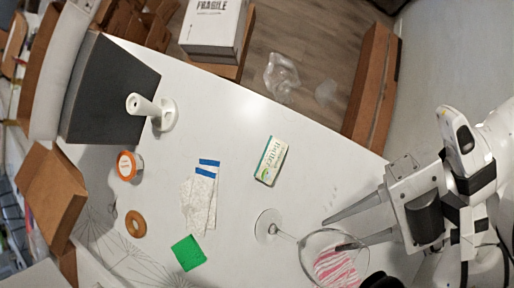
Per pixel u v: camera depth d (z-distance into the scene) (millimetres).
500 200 105
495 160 101
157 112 543
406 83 1225
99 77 346
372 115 1282
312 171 621
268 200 618
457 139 138
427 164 168
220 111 626
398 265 608
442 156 203
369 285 566
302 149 623
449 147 171
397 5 1343
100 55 324
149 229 612
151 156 621
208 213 598
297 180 620
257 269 609
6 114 395
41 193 327
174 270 607
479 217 249
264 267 610
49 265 99
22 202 356
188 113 626
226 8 1069
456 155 153
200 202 585
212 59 1279
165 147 622
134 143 592
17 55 593
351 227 615
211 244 612
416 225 168
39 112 215
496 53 376
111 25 1242
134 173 548
